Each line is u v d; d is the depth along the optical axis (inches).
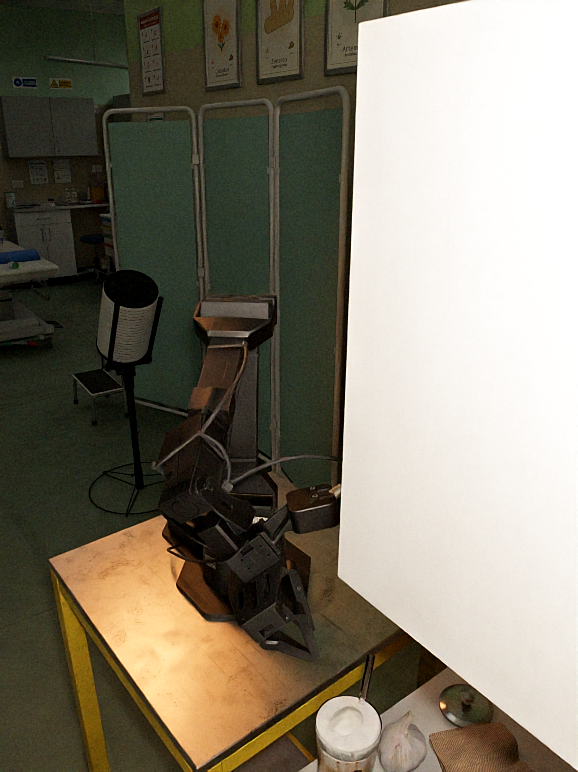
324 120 71.26
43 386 164.48
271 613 21.19
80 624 41.08
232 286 104.65
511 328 9.19
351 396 12.68
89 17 267.27
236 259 101.68
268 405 103.44
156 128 106.93
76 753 64.95
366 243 11.34
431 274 10.23
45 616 84.35
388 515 12.53
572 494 8.93
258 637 21.40
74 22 264.35
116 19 274.13
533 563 9.78
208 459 23.48
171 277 116.13
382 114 10.33
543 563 9.62
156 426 141.58
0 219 271.36
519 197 8.60
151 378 127.67
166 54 123.46
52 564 39.01
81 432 138.49
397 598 12.88
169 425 142.10
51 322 202.09
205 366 27.97
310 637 23.18
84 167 286.06
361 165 11.00
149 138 108.38
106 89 281.13
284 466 101.71
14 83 257.87
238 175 95.76
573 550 9.12
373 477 12.67
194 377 121.39
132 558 39.67
